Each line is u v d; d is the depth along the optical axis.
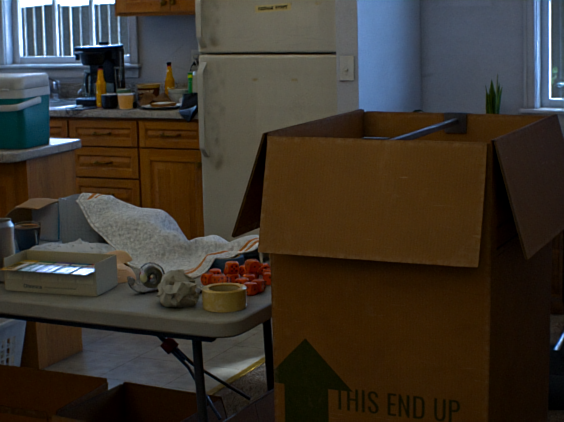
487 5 6.210
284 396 2.899
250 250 3.438
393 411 2.784
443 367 2.715
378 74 5.840
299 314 2.845
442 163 2.620
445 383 2.719
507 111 6.259
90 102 6.760
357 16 5.565
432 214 2.618
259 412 3.359
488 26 6.226
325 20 5.761
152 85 6.831
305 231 2.736
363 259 2.673
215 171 6.139
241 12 5.937
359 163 2.698
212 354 5.194
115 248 3.525
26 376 3.847
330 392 2.844
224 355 5.176
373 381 2.793
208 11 6.011
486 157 2.581
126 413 3.663
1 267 3.269
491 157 2.593
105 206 3.662
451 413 2.725
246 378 4.860
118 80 6.873
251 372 4.938
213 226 6.195
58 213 3.822
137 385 3.627
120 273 3.263
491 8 6.204
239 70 5.992
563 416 4.296
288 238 2.751
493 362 2.697
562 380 4.339
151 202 6.531
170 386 4.769
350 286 2.778
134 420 3.653
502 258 2.712
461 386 2.705
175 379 4.857
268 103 5.956
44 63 7.499
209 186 6.167
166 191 6.481
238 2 5.935
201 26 5.986
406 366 2.752
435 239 2.610
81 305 3.025
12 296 3.130
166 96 6.763
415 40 6.308
